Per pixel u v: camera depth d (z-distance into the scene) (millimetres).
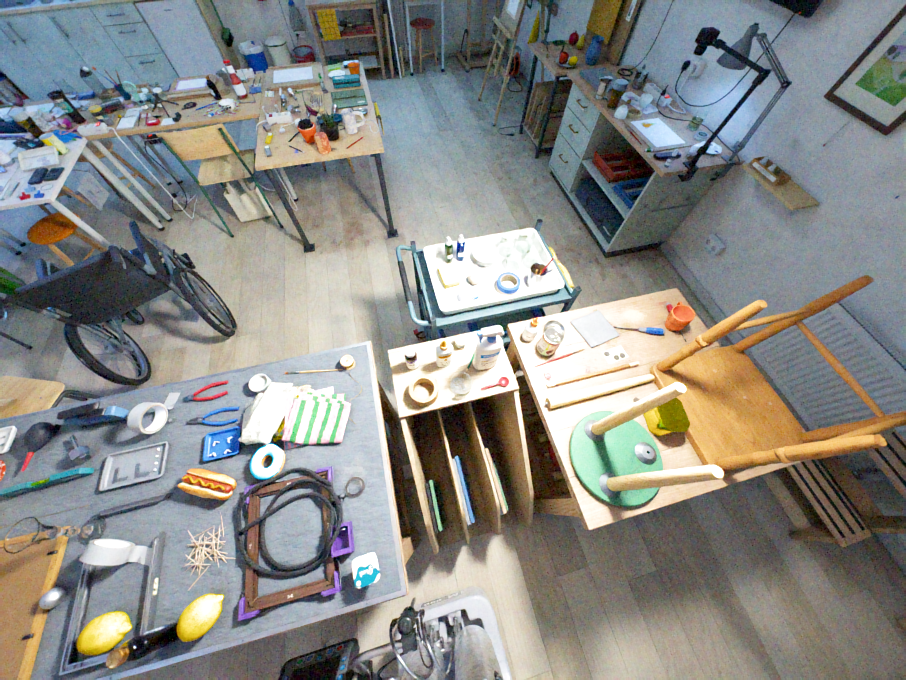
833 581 1495
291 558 804
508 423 1325
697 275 2292
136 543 816
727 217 2001
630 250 2497
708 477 588
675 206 2054
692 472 622
